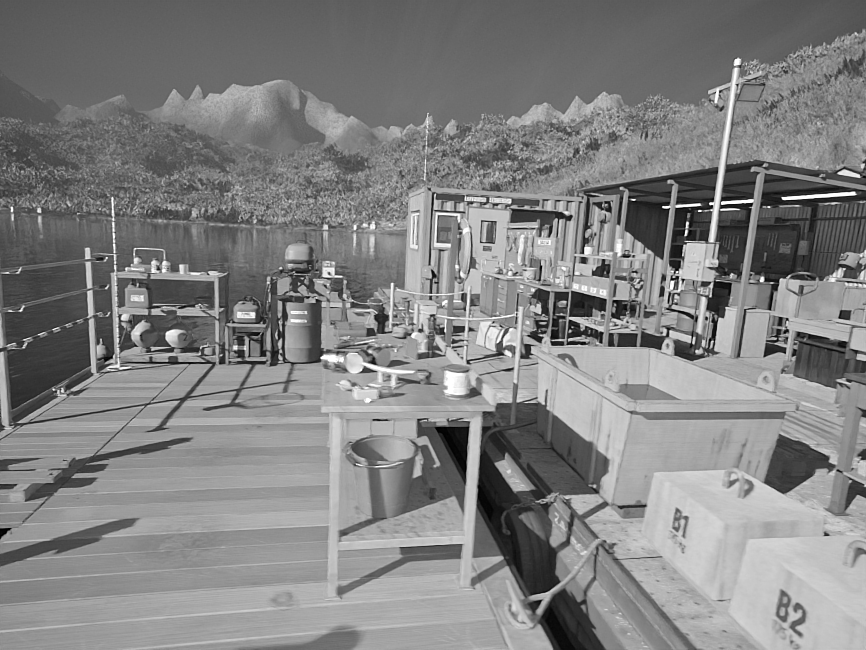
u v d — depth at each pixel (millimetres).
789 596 1829
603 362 3924
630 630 2220
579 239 11979
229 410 4281
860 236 8508
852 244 8618
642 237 12314
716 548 2155
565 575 2638
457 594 2227
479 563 2441
